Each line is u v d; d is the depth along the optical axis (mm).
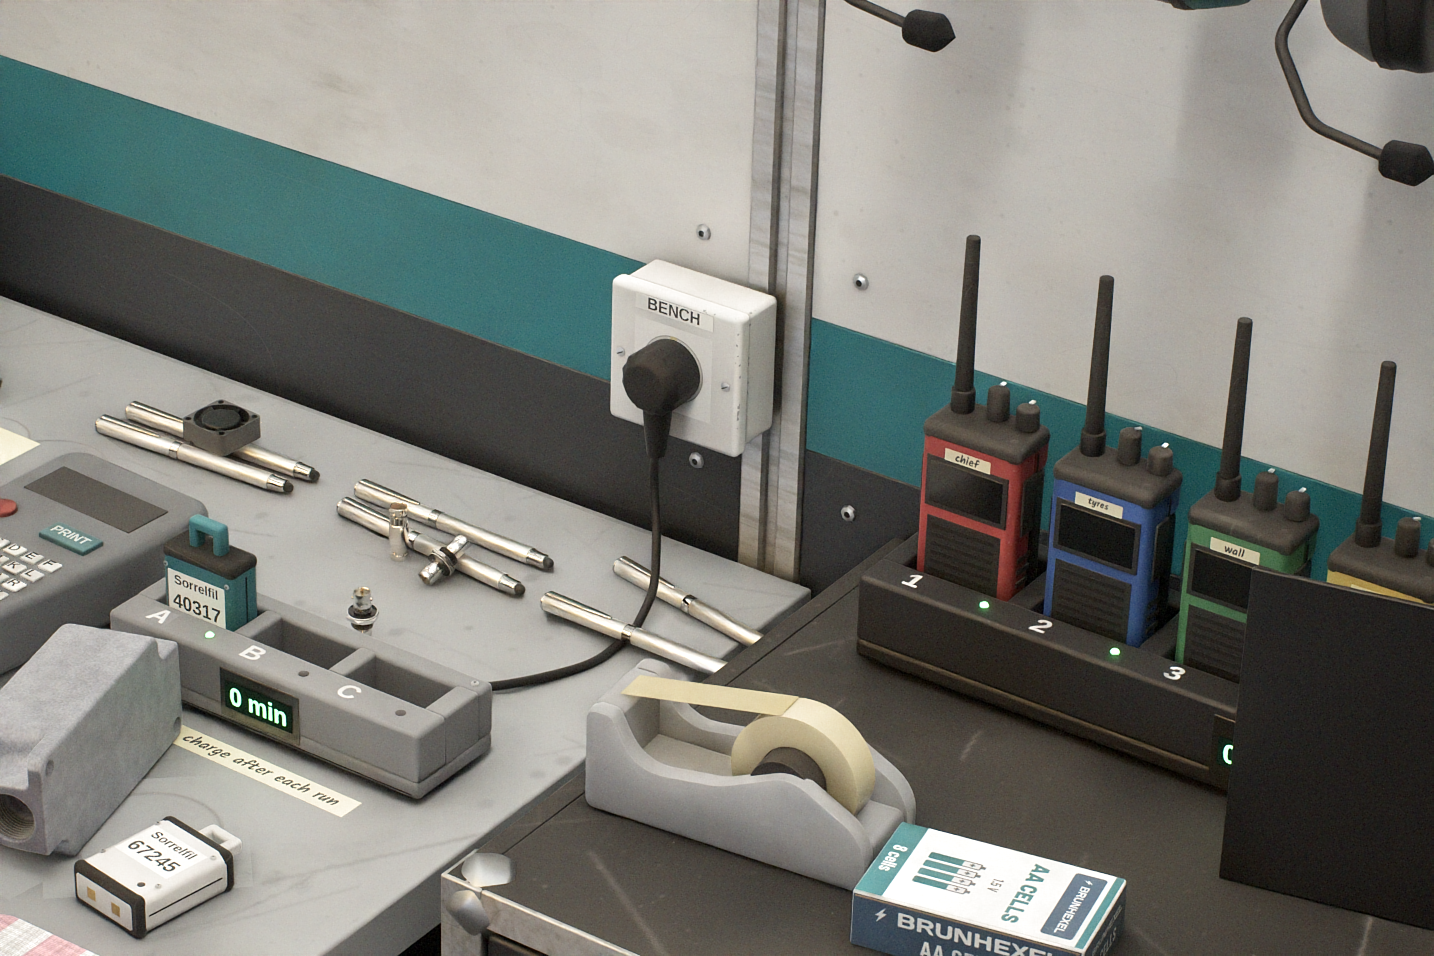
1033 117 1983
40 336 2423
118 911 1877
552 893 1832
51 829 1901
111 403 2349
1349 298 1919
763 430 2144
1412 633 1759
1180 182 1948
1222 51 1905
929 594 1978
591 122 2149
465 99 2195
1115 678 1925
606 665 2105
